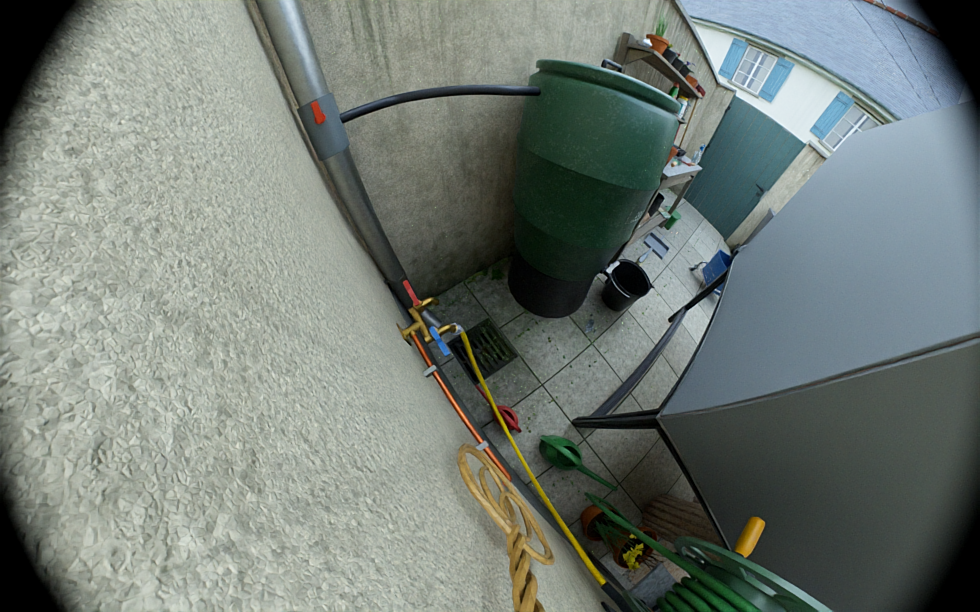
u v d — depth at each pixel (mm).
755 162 862
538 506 652
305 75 132
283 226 133
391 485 111
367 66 239
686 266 1571
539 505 701
